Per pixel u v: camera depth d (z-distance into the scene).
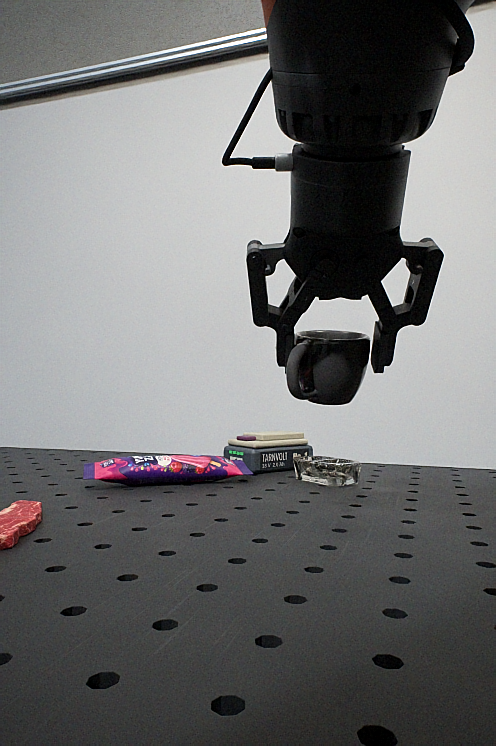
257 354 0.903
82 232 1.027
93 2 1.172
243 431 0.905
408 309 0.396
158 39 1.115
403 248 0.367
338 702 0.192
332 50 0.270
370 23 0.260
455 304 0.806
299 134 0.312
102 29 1.161
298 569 0.332
